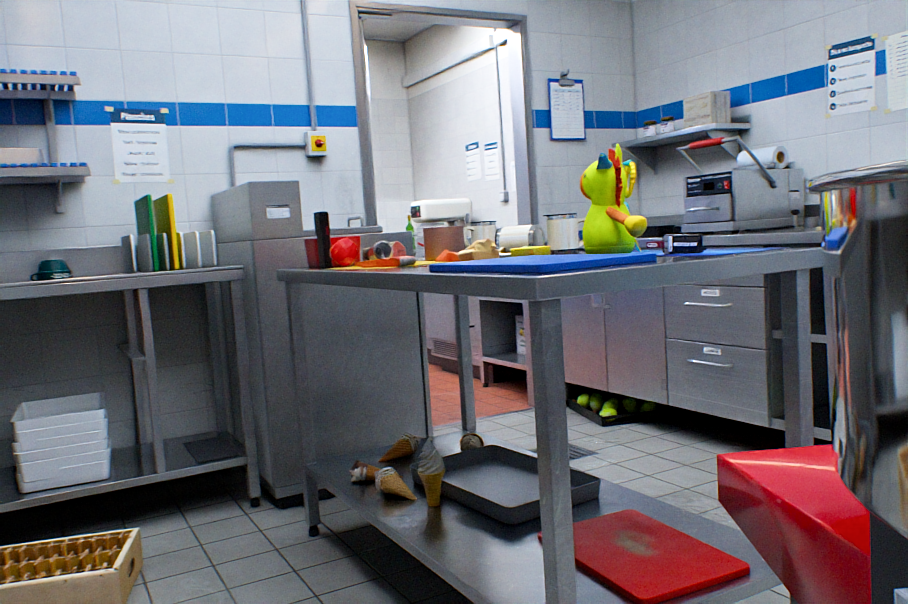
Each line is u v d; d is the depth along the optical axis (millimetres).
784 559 640
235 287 2854
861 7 3202
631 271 1326
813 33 3404
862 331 376
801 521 607
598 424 3800
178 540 2651
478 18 3906
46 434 2638
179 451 3048
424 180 6837
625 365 3686
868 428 378
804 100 3475
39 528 2864
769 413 2989
